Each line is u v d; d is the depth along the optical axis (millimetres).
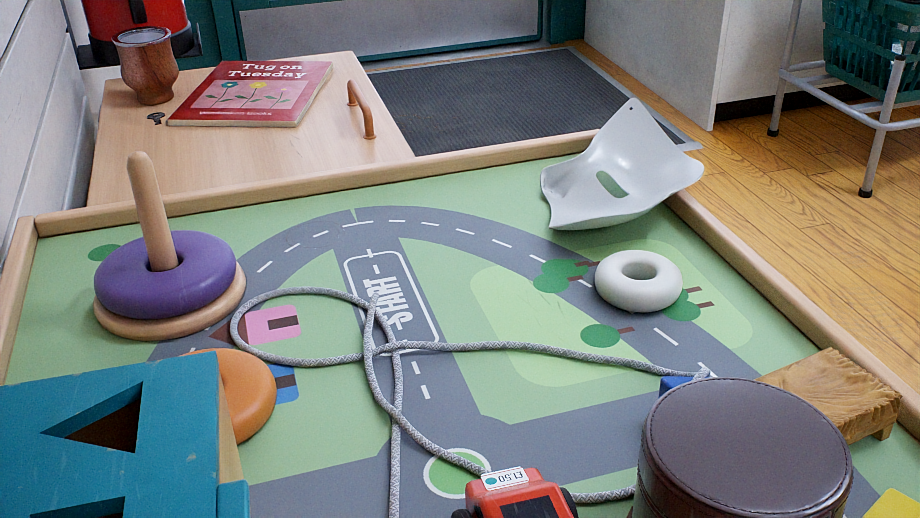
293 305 667
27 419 397
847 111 1794
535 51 2638
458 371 594
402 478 512
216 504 353
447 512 489
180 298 625
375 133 1134
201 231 768
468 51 2656
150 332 627
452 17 2591
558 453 526
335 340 628
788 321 633
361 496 501
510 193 814
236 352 585
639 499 442
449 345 610
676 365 594
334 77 1315
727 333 622
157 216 632
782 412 439
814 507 388
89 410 403
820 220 1736
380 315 643
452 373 593
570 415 554
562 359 602
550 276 692
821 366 538
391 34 2563
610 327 632
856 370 533
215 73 1316
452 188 825
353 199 812
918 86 1867
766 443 420
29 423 395
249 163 1067
